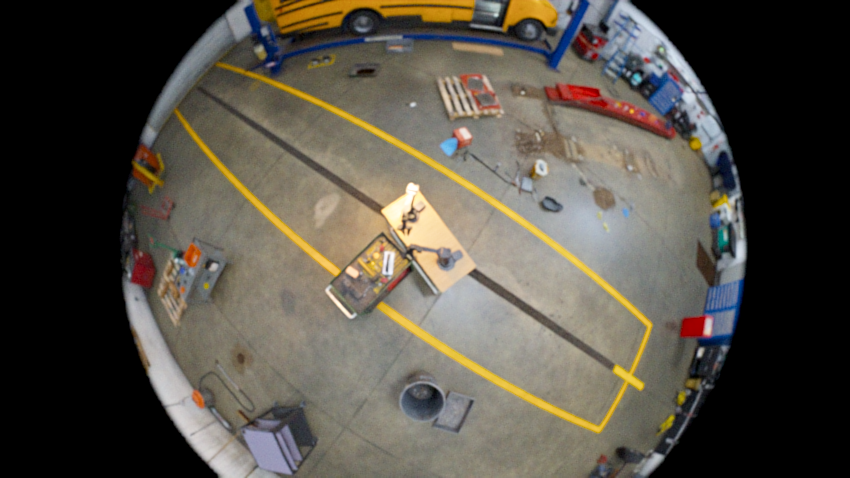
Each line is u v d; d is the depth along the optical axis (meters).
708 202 4.429
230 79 4.264
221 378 2.780
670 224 3.983
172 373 2.302
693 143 4.618
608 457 2.772
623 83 5.078
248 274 3.242
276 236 3.410
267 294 3.203
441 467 2.769
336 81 4.188
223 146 3.740
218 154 3.693
